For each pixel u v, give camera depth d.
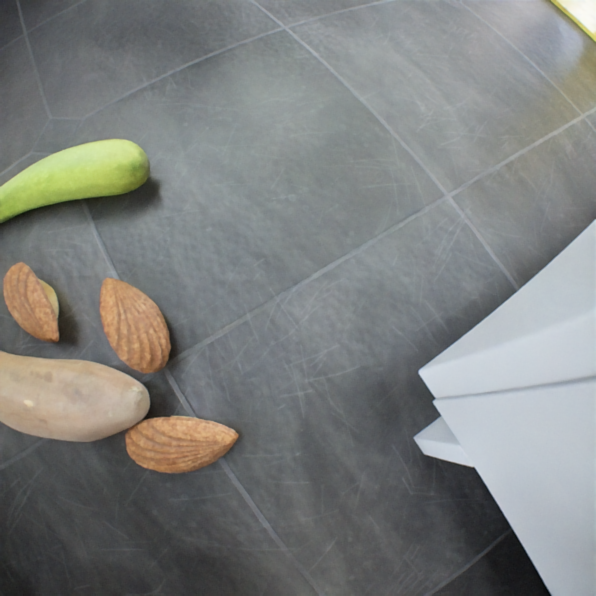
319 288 0.303
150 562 0.242
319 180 0.328
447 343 0.295
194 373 0.283
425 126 0.350
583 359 0.085
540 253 0.320
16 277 0.259
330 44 0.378
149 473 0.262
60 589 0.227
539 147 0.354
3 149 0.333
